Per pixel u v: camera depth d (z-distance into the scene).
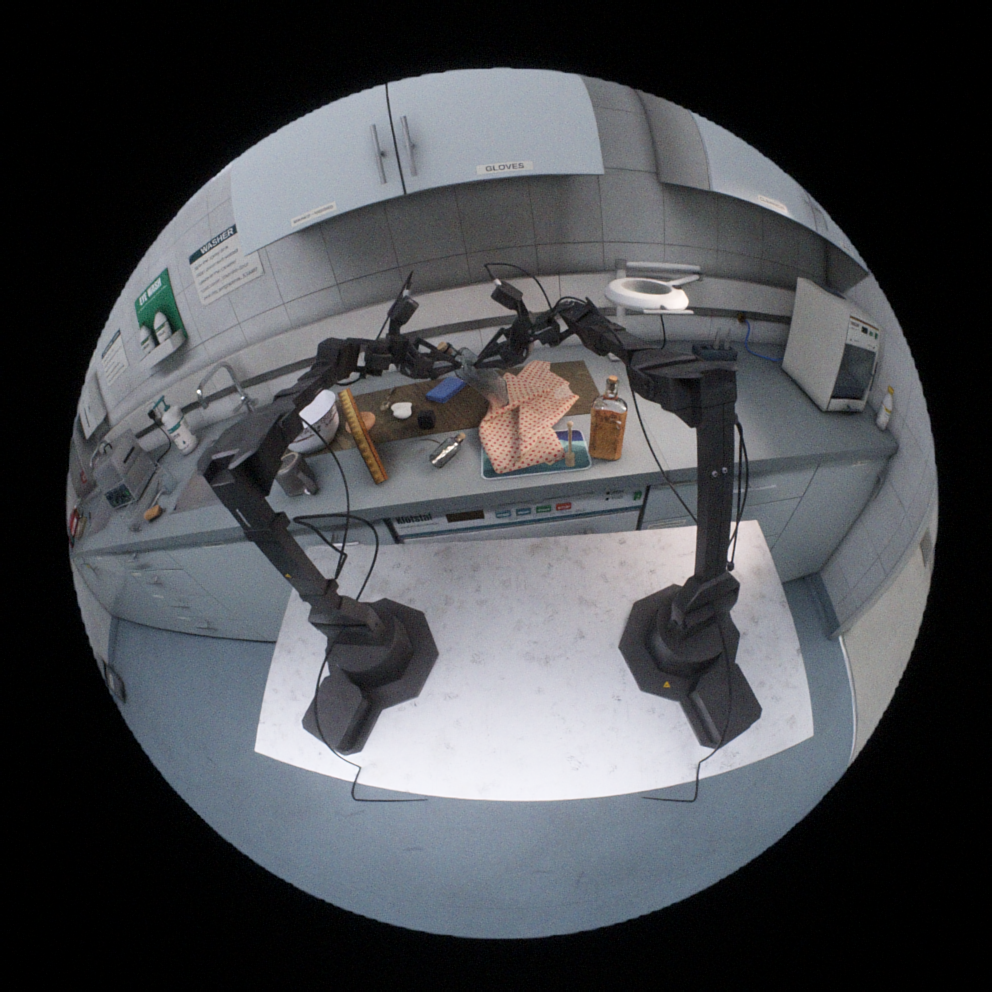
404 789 0.457
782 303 0.957
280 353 1.057
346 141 0.428
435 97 0.367
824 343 0.734
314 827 0.952
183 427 1.076
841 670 1.052
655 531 0.719
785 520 0.976
